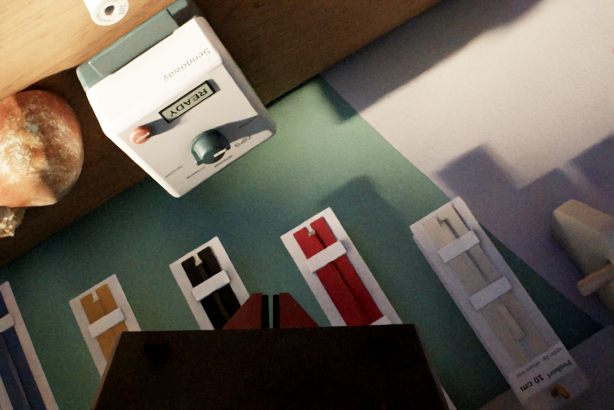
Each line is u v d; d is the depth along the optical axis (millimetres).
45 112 623
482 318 638
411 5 794
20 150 615
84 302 711
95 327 698
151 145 644
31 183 628
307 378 181
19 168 618
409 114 793
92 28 622
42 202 665
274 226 777
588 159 740
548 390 607
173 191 708
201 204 802
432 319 714
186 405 171
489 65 796
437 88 798
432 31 823
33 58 616
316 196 780
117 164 766
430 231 672
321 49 781
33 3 575
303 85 829
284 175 795
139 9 631
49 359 773
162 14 606
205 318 684
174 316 764
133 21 638
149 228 803
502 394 661
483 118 776
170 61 616
